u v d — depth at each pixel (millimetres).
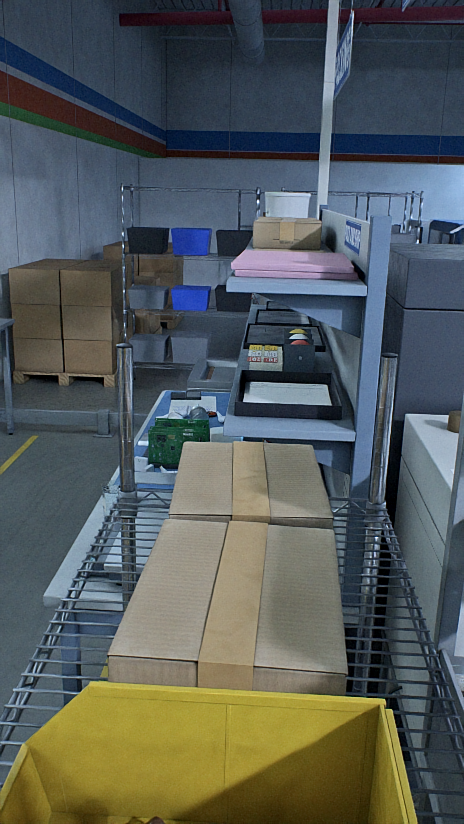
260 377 1959
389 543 1057
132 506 1214
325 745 548
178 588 735
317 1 14312
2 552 3761
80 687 1840
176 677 626
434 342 1736
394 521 1879
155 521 1960
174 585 740
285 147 16739
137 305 6569
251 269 1576
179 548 817
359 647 1271
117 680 633
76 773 570
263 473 1039
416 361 1752
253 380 1962
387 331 1947
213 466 1065
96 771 568
